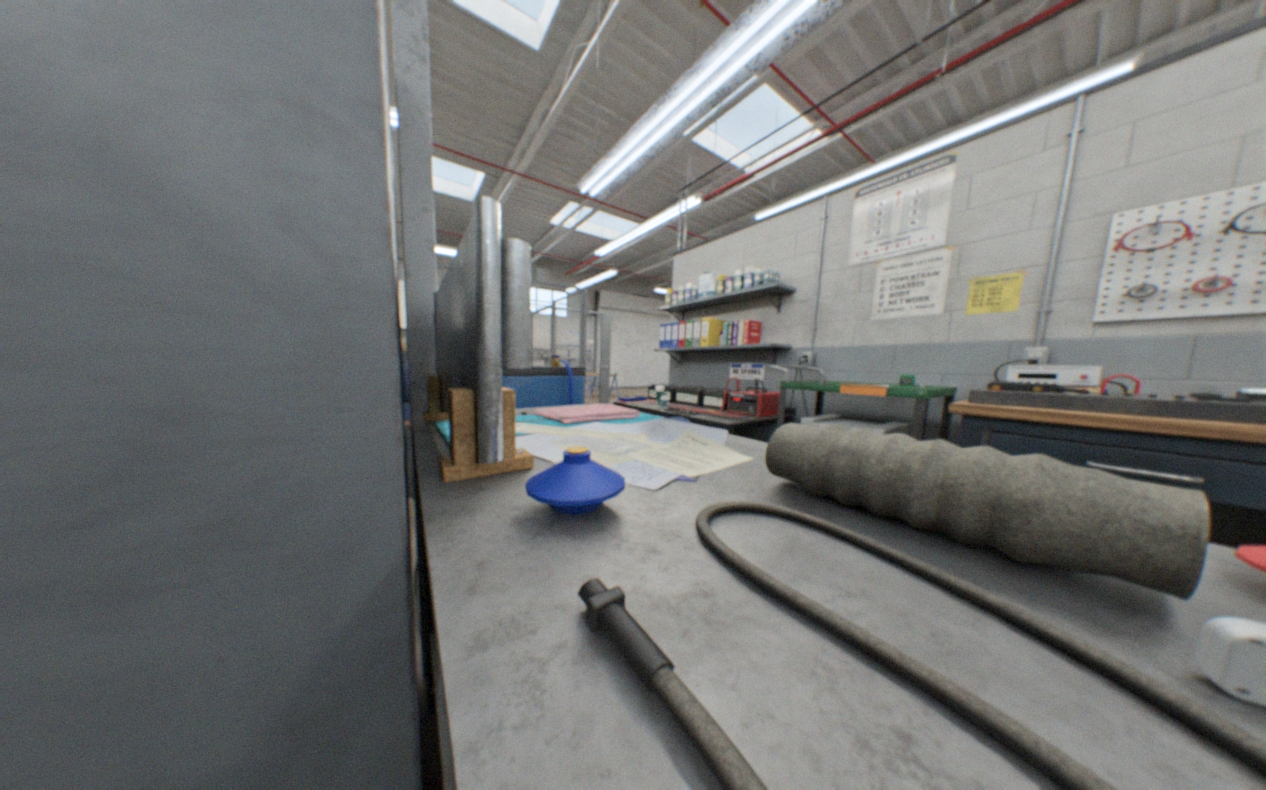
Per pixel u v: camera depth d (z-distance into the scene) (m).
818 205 2.036
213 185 0.161
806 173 5.319
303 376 0.187
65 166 0.138
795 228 2.159
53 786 0.155
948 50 3.183
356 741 0.223
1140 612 0.162
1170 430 0.748
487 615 0.152
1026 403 0.971
